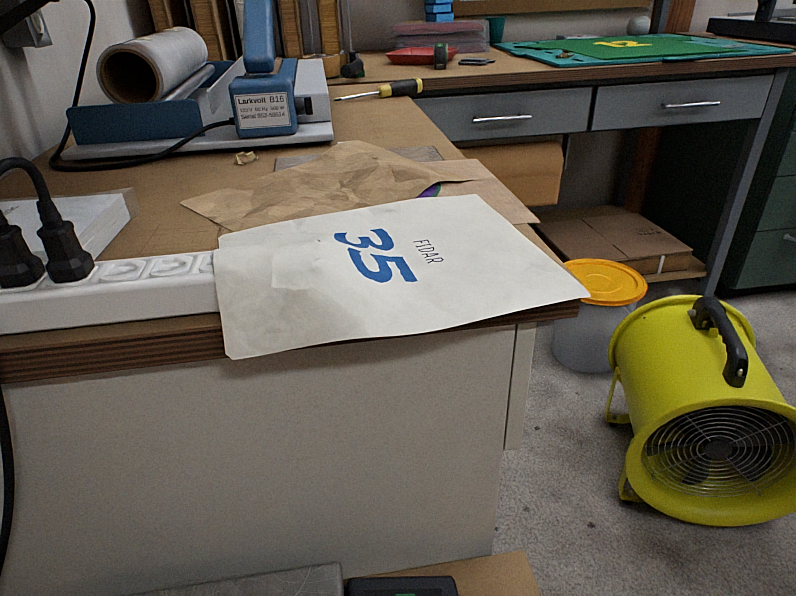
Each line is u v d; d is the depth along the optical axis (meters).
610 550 1.152
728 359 1.038
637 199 2.476
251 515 0.508
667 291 2.078
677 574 1.100
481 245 0.475
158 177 0.693
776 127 1.676
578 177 2.389
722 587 1.074
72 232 0.372
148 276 0.382
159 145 0.760
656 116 1.514
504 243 0.477
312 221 0.527
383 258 0.445
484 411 0.481
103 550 0.503
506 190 0.598
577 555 1.145
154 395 0.417
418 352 0.434
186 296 0.381
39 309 0.369
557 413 1.520
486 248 0.470
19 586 0.512
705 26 2.122
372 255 0.444
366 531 0.548
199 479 0.473
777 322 1.869
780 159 1.678
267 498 0.499
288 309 0.375
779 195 1.743
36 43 0.795
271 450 0.467
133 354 0.382
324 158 0.709
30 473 0.440
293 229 0.513
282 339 0.372
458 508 0.551
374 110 1.011
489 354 0.446
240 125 0.759
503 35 2.027
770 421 1.064
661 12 1.984
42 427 0.417
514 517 1.231
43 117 0.879
